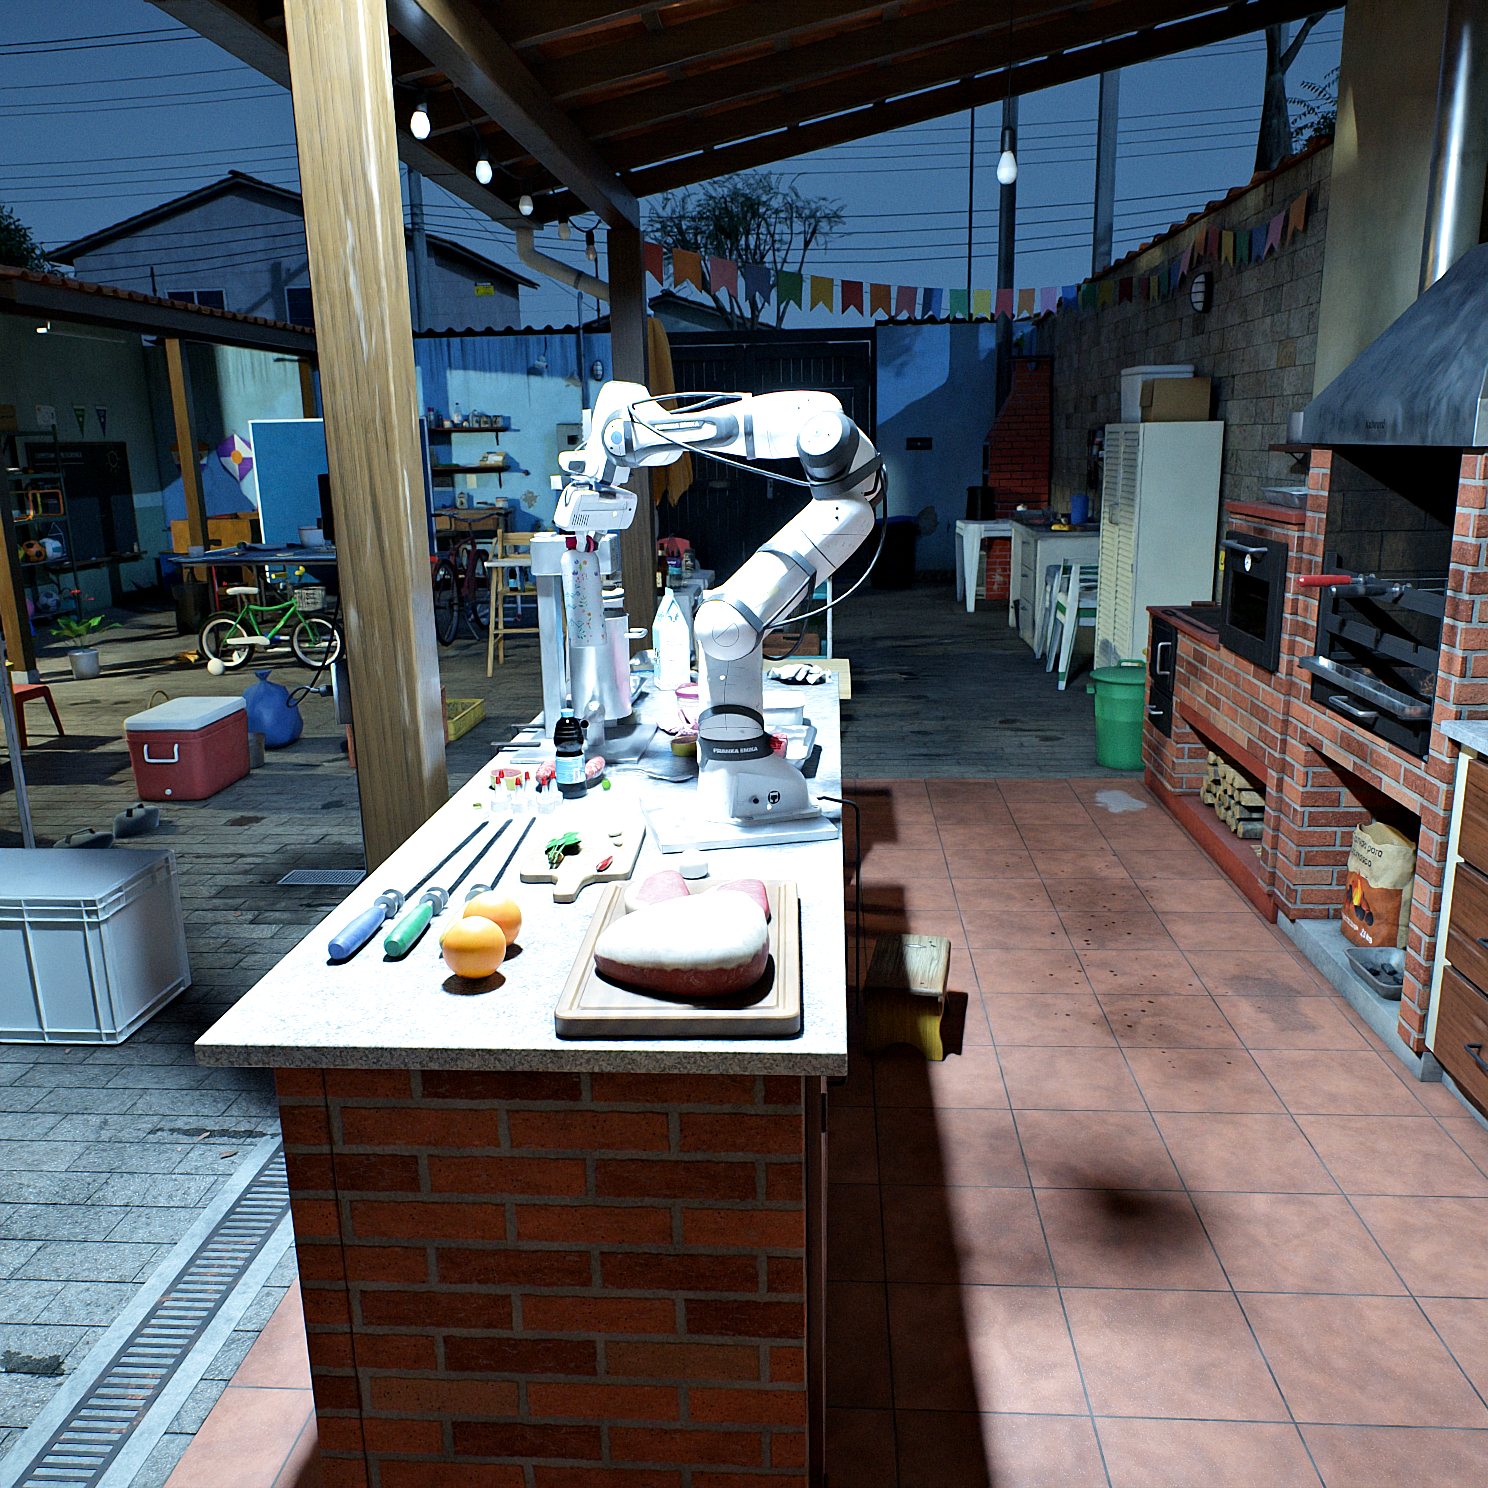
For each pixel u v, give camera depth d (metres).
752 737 2.135
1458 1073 2.829
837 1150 2.821
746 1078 1.437
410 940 1.666
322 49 2.162
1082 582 7.681
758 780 2.138
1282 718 3.889
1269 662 3.921
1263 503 4.230
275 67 3.032
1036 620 8.966
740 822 2.118
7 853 3.659
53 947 3.331
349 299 2.259
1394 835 3.660
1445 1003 2.888
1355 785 3.762
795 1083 1.434
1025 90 5.093
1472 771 2.762
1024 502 11.738
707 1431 1.556
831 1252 2.470
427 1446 1.590
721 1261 1.497
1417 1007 3.027
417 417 2.423
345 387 2.297
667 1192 1.479
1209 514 6.562
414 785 2.472
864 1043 3.242
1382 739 3.218
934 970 3.253
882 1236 2.516
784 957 1.573
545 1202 1.494
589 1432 1.568
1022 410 11.608
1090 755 6.189
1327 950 3.639
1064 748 6.336
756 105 4.683
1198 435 6.472
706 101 4.198
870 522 2.056
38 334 11.676
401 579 2.375
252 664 9.270
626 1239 1.498
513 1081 1.458
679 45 3.673
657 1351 1.533
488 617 10.917
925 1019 3.190
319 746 6.708
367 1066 1.422
